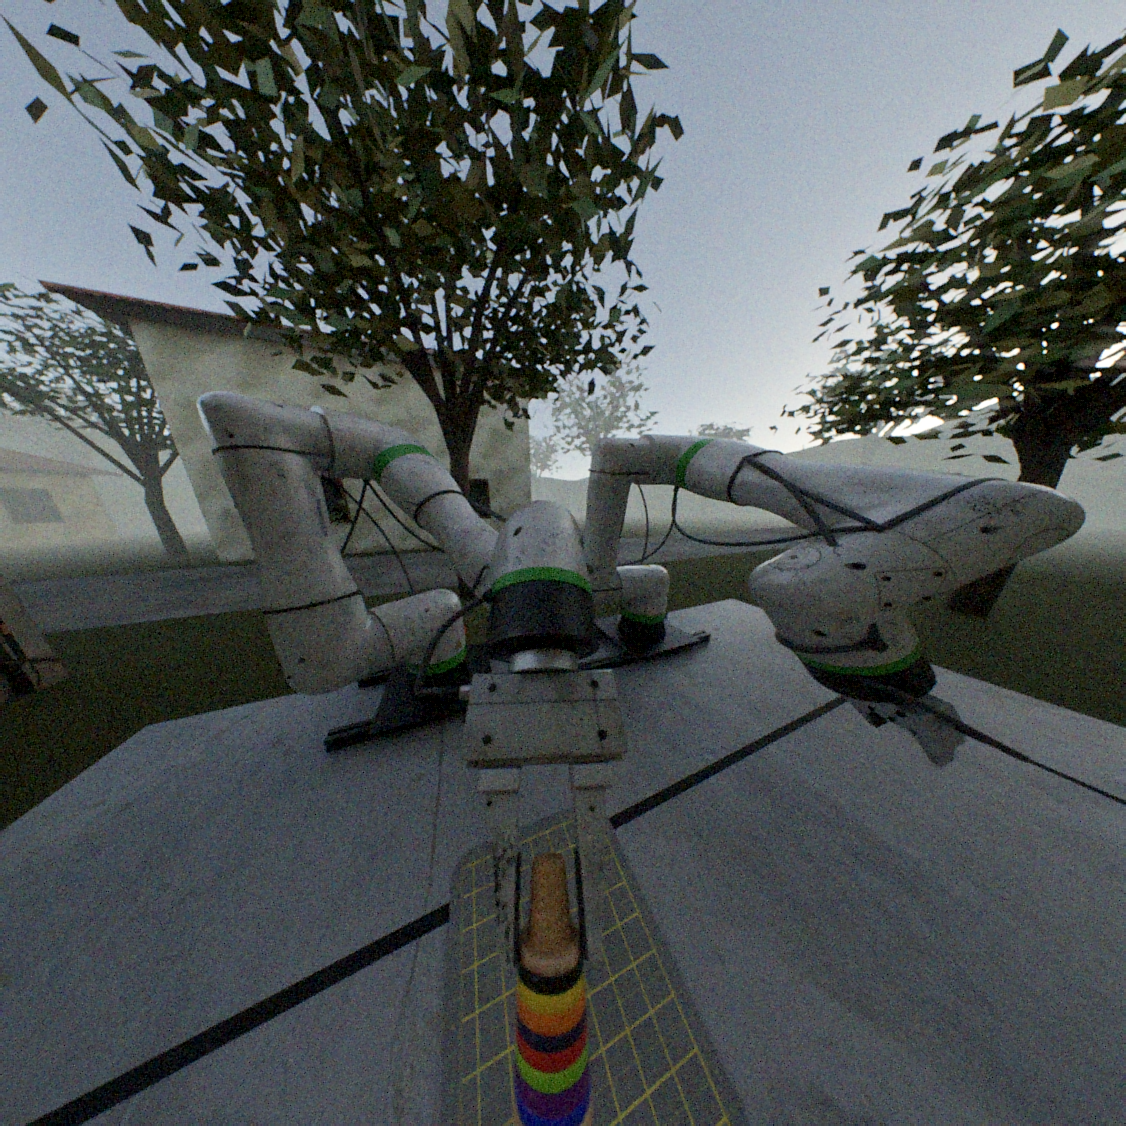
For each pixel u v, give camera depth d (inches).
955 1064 8.03
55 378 242.44
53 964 10.00
